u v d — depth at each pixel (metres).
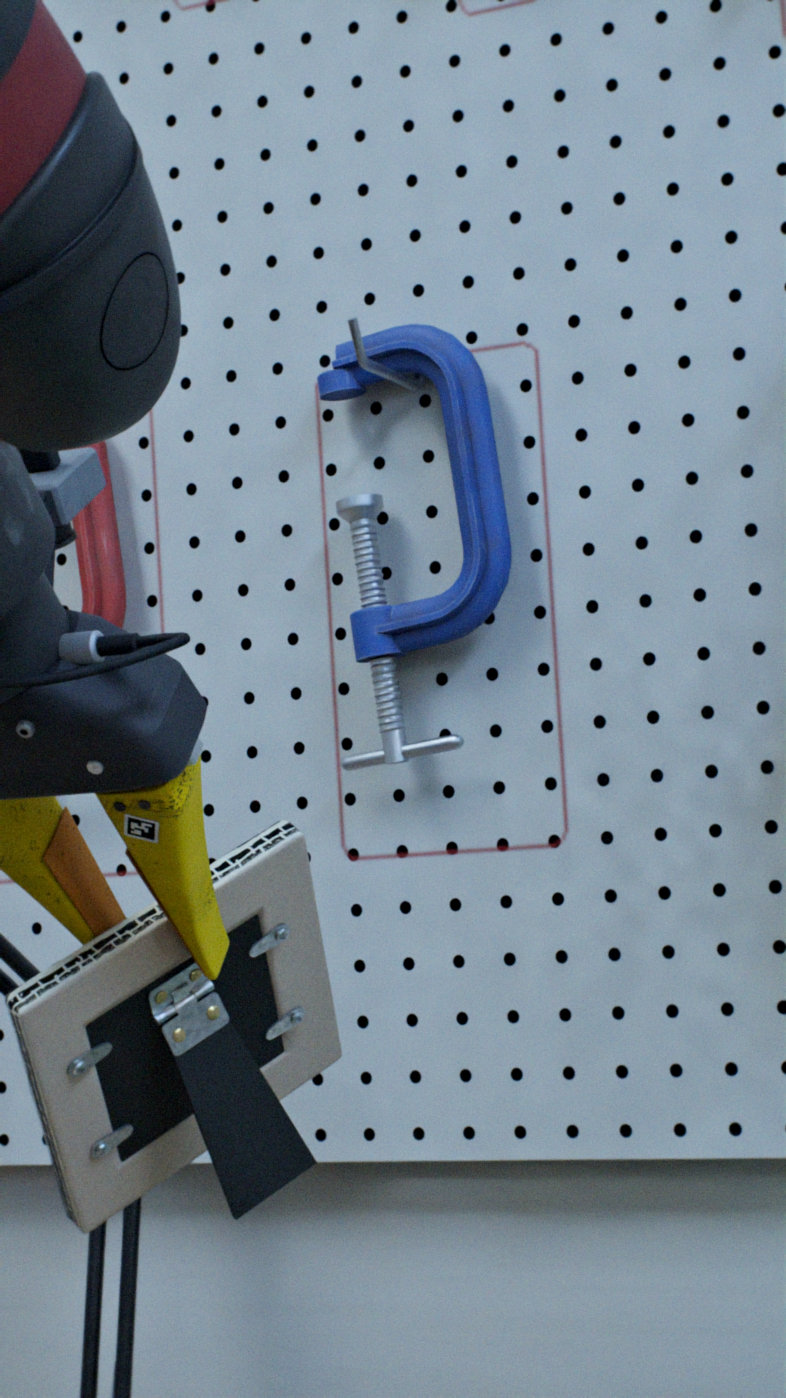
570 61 1.230
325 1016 1.107
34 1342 1.369
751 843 1.179
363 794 1.266
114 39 1.342
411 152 1.265
